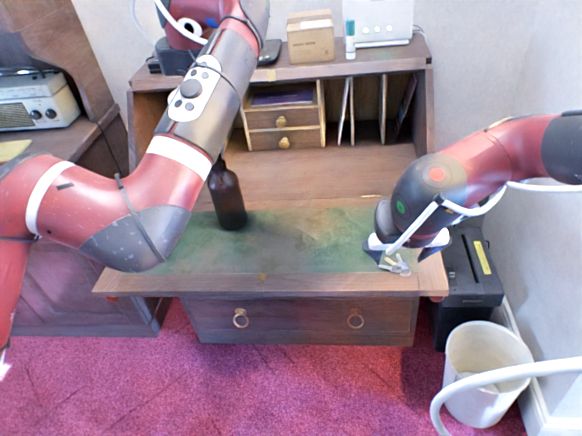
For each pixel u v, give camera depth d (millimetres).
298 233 1027
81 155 1287
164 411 1489
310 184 1177
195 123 551
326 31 1067
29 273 1505
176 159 539
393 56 1091
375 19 1116
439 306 1403
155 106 1303
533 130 492
